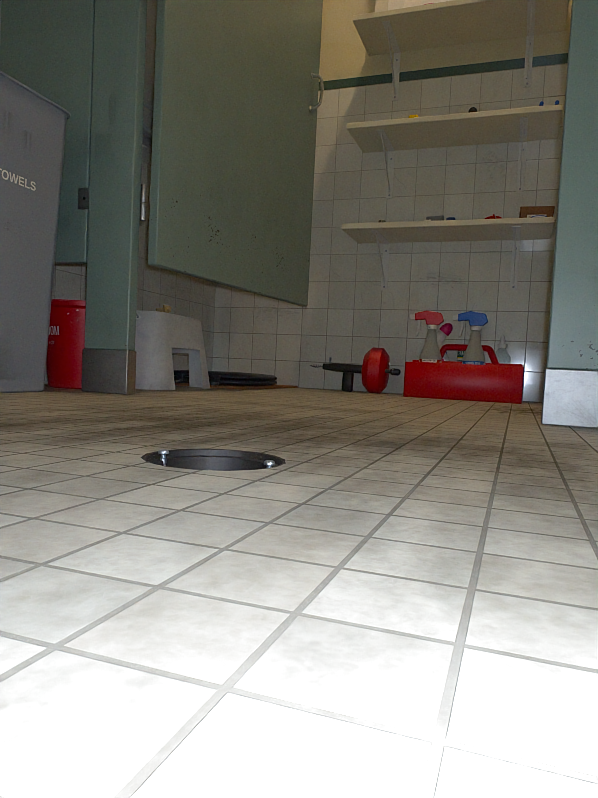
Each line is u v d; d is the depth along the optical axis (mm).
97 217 1409
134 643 170
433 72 2309
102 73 1392
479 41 2248
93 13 1401
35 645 166
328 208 2465
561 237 1082
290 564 246
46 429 658
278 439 671
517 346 2241
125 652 165
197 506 338
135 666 158
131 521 299
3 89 1156
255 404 1269
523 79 2205
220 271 1660
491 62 2239
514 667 167
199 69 1513
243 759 123
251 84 1742
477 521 335
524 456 628
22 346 1264
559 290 1086
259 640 176
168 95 1411
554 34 2166
